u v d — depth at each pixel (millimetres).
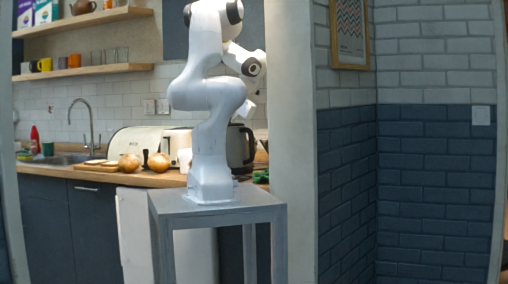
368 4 2348
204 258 2241
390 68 2391
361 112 2257
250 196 1741
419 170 2369
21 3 3521
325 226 1946
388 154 2438
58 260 2832
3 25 771
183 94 1679
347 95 2106
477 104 2198
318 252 1903
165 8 2617
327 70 1926
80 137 3480
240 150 2364
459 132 2253
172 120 3055
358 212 2266
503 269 2930
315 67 1839
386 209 2466
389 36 2379
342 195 2088
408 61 2343
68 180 2703
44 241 2883
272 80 1854
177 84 1690
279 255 1630
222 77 1711
